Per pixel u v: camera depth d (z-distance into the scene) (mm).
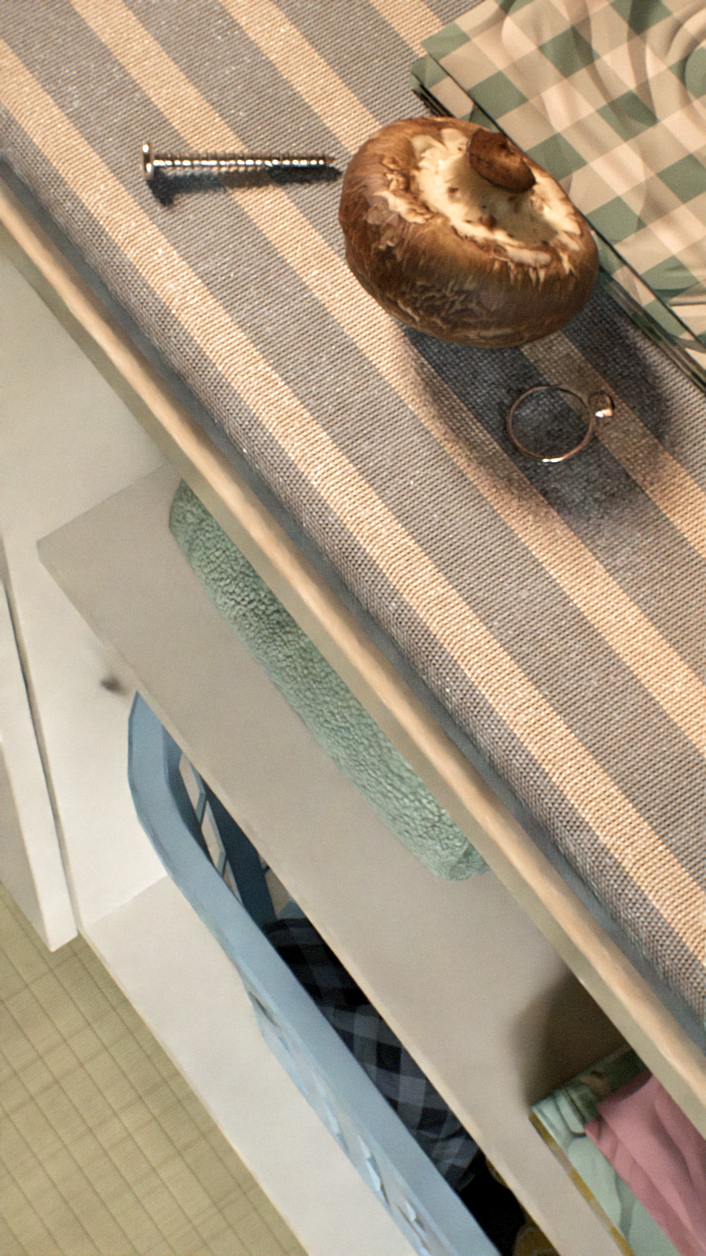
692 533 614
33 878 1274
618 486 619
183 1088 1379
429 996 936
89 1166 1360
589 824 583
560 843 587
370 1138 1007
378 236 602
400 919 948
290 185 654
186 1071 1326
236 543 658
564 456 619
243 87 667
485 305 601
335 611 634
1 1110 1372
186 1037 1333
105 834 1278
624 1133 883
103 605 1001
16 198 684
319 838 961
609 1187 886
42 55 670
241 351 633
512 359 634
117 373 666
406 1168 1001
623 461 622
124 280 644
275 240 647
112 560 1009
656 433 625
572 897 604
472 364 633
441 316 604
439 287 599
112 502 1020
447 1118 1157
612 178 643
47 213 659
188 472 660
